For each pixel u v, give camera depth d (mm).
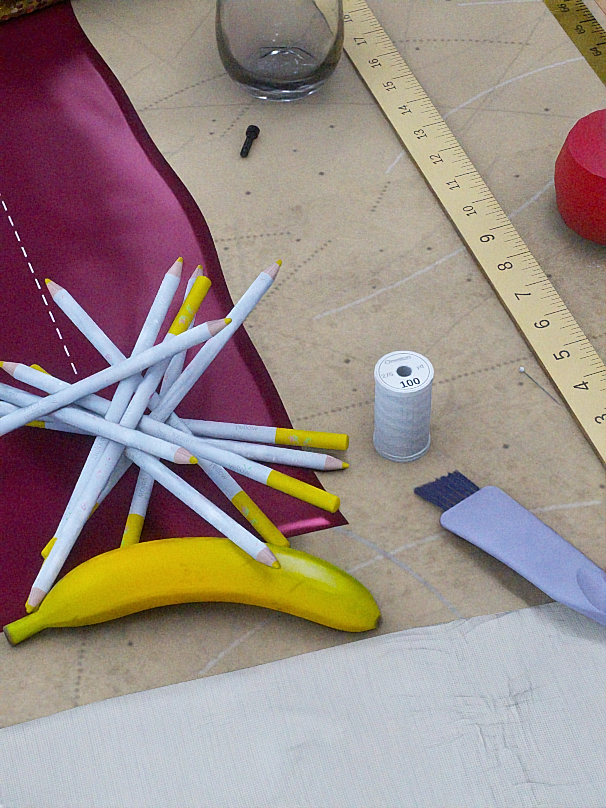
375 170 1228
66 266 1171
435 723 949
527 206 1204
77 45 1317
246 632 988
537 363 1113
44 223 1197
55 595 976
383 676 968
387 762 934
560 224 1192
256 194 1214
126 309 1145
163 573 972
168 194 1213
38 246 1183
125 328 1135
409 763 934
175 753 939
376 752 936
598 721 949
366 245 1181
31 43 1319
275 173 1227
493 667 971
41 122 1262
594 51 1307
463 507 1029
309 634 987
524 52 1308
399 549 1023
